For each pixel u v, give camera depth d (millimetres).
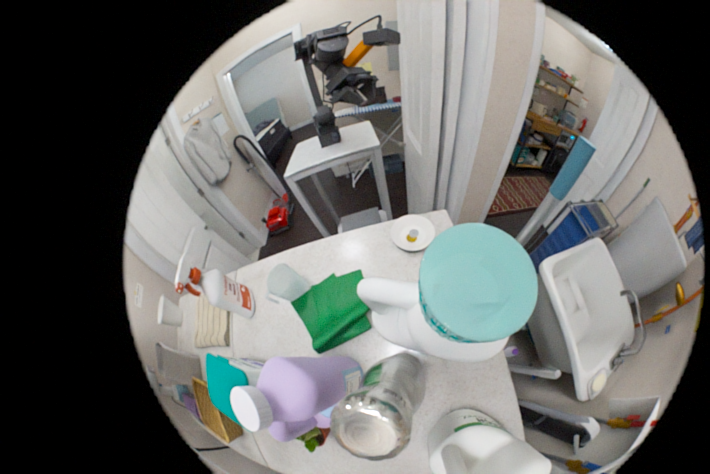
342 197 1863
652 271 313
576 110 1332
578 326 676
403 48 288
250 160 1286
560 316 447
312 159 611
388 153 2003
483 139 367
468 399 261
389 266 386
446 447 148
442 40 156
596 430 103
